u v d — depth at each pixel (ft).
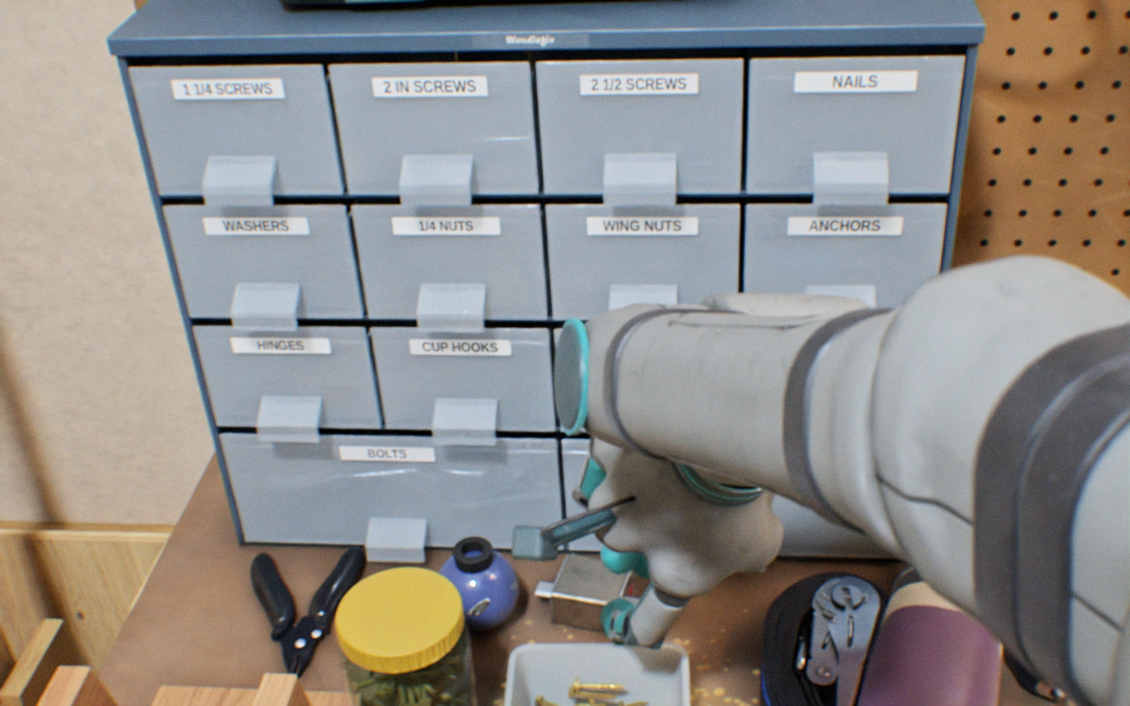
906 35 2.479
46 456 4.152
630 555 2.759
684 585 2.373
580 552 3.297
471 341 2.954
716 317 1.559
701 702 2.882
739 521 2.322
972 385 0.937
